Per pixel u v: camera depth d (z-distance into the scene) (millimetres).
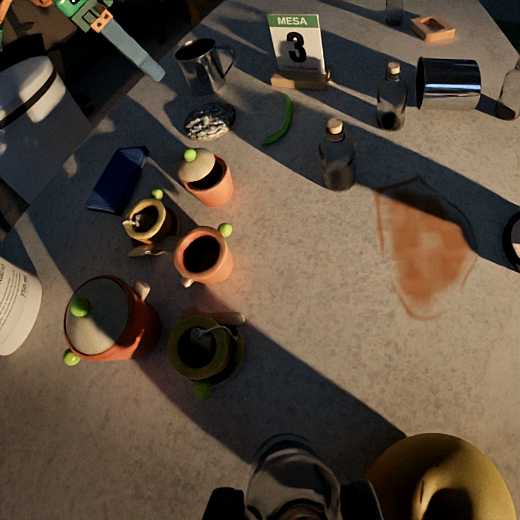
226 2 932
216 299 221
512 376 127
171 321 200
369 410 131
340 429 122
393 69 335
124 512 69
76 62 2019
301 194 319
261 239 275
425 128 376
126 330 145
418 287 210
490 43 526
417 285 212
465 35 564
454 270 216
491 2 2151
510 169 293
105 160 390
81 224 290
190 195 330
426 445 84
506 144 325
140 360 165
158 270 245
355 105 437
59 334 172
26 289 185
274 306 214
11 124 507
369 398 139
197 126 417
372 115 414
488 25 588
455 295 196
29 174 559
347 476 94
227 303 217
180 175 297
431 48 540
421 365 153
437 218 265
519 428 96
